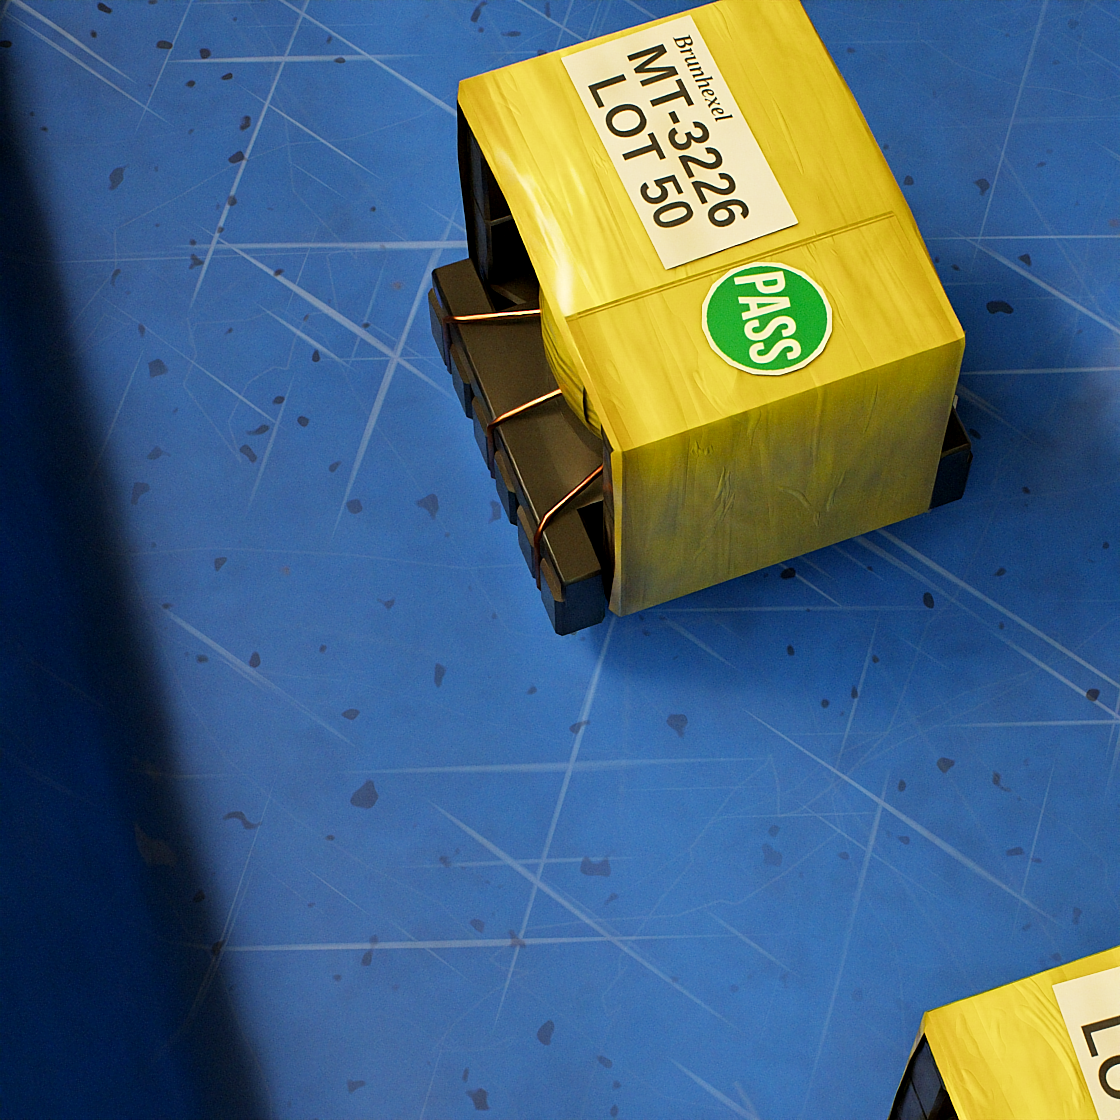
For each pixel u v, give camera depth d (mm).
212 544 224
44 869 196
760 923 213
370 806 216
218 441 228
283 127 240
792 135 198
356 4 245
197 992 209
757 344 191
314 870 214
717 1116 207
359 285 234
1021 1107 172
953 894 214
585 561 208
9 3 244
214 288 233
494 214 209
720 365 191
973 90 243
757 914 213
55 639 212
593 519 216
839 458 201
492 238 212
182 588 223
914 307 193
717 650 222
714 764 218
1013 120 242
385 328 232
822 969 212
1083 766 219
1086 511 227
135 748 216
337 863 214
